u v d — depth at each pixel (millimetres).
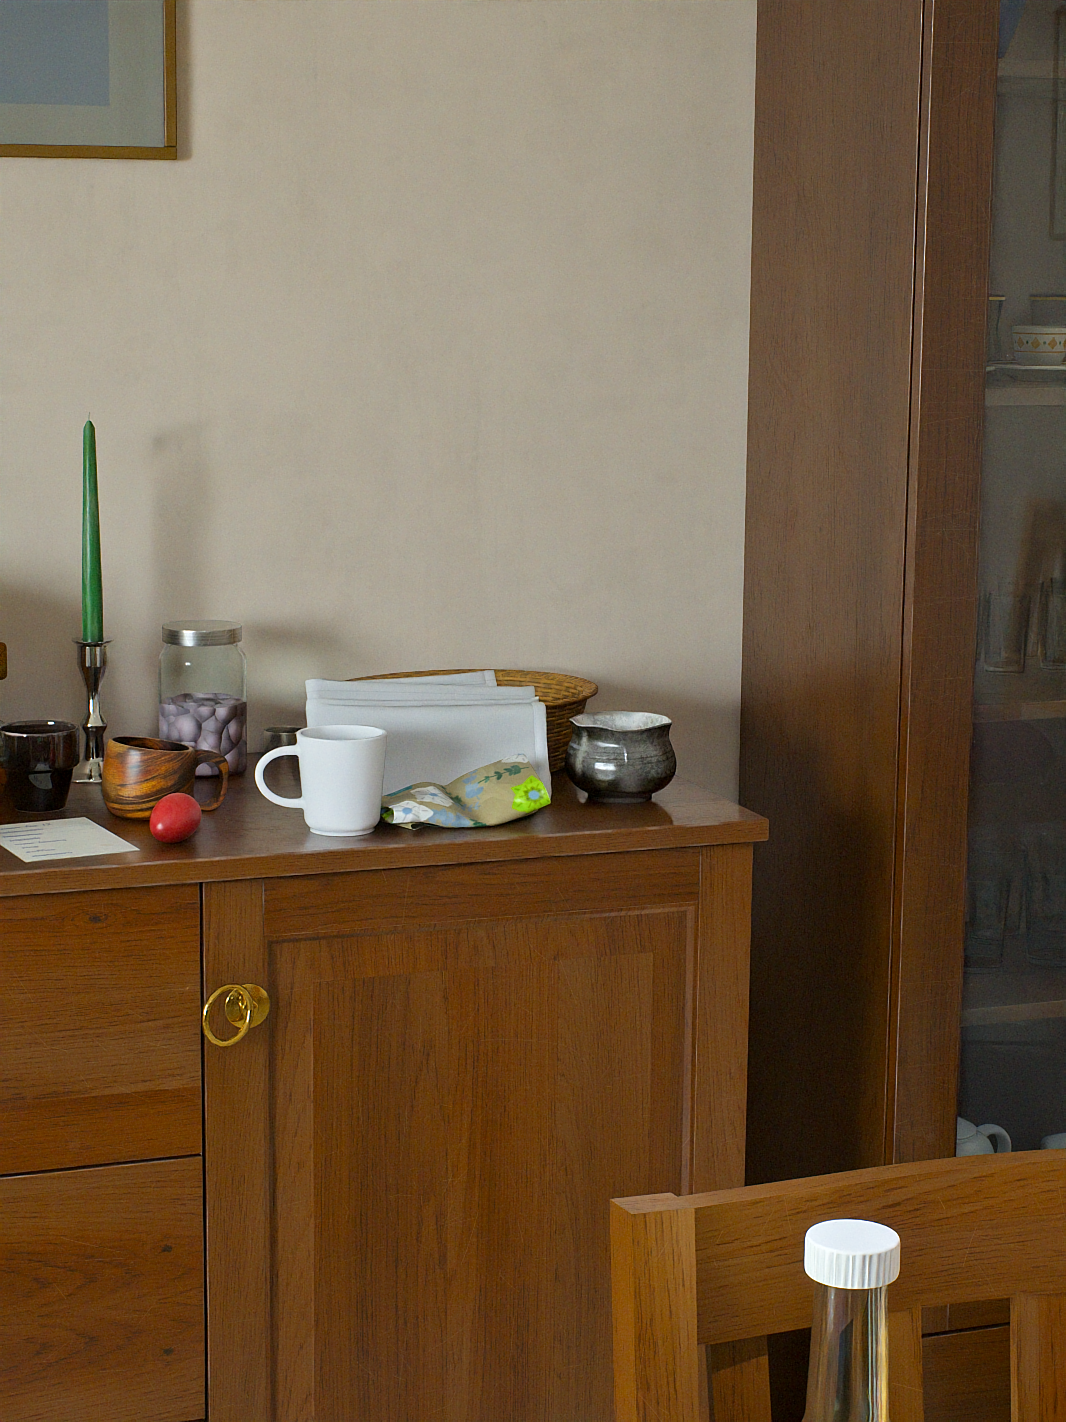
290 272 2857
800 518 2929
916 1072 2794
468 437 2954
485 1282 2603
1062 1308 1502
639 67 2950
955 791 2755
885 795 2775
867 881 2823
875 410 2753
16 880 2369
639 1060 2620
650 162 2973
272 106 2822
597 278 2974
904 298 2683
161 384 2830
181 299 2823
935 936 2775
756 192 2992
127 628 2861
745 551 3067
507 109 2908
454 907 2527
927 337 2659
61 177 2761
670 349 3017
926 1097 2803
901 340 2693
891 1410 1473
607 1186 2631
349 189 2864
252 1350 2532
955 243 2653
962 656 2731
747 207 3020
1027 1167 1481
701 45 2970
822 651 2895
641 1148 2636
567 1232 2624
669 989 2623
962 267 2659
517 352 2957
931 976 2781
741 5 2978
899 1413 1474
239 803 2655
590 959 2584
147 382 2825
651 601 3060
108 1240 2466
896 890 2766
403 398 2922
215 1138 2484
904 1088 2792
